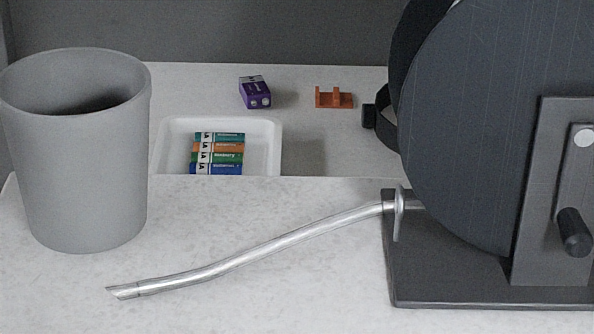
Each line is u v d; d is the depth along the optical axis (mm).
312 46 1261
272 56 1269
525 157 587
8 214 695
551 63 553
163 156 926
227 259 657
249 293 628
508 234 617
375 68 1130
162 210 704
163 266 649
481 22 539
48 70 670
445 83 559
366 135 1000
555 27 541
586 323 612
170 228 685
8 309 609
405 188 736
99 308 612
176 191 725
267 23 1244
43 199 633
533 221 600
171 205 709
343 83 1096
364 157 964
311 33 1252
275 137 949
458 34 543
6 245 664
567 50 549
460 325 607
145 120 637
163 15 1237
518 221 612
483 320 612
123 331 595
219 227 688
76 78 680
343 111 1042
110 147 615
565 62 553
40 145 605
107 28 1246
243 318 607
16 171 641
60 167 613
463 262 646
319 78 1105
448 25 540
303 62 1274
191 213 701
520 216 610
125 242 668
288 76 1107
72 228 643
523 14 537
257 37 1254
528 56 551
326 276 645
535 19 538
